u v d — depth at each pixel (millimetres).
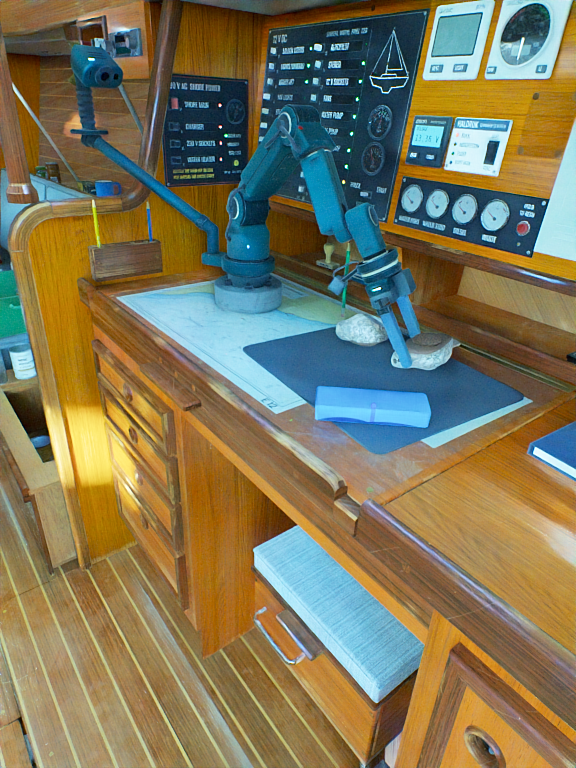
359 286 1215
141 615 1398
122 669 1264
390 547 525
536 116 773
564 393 837
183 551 1132
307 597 883
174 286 1238
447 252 915
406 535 508
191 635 1352
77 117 2639
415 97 929
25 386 1866
